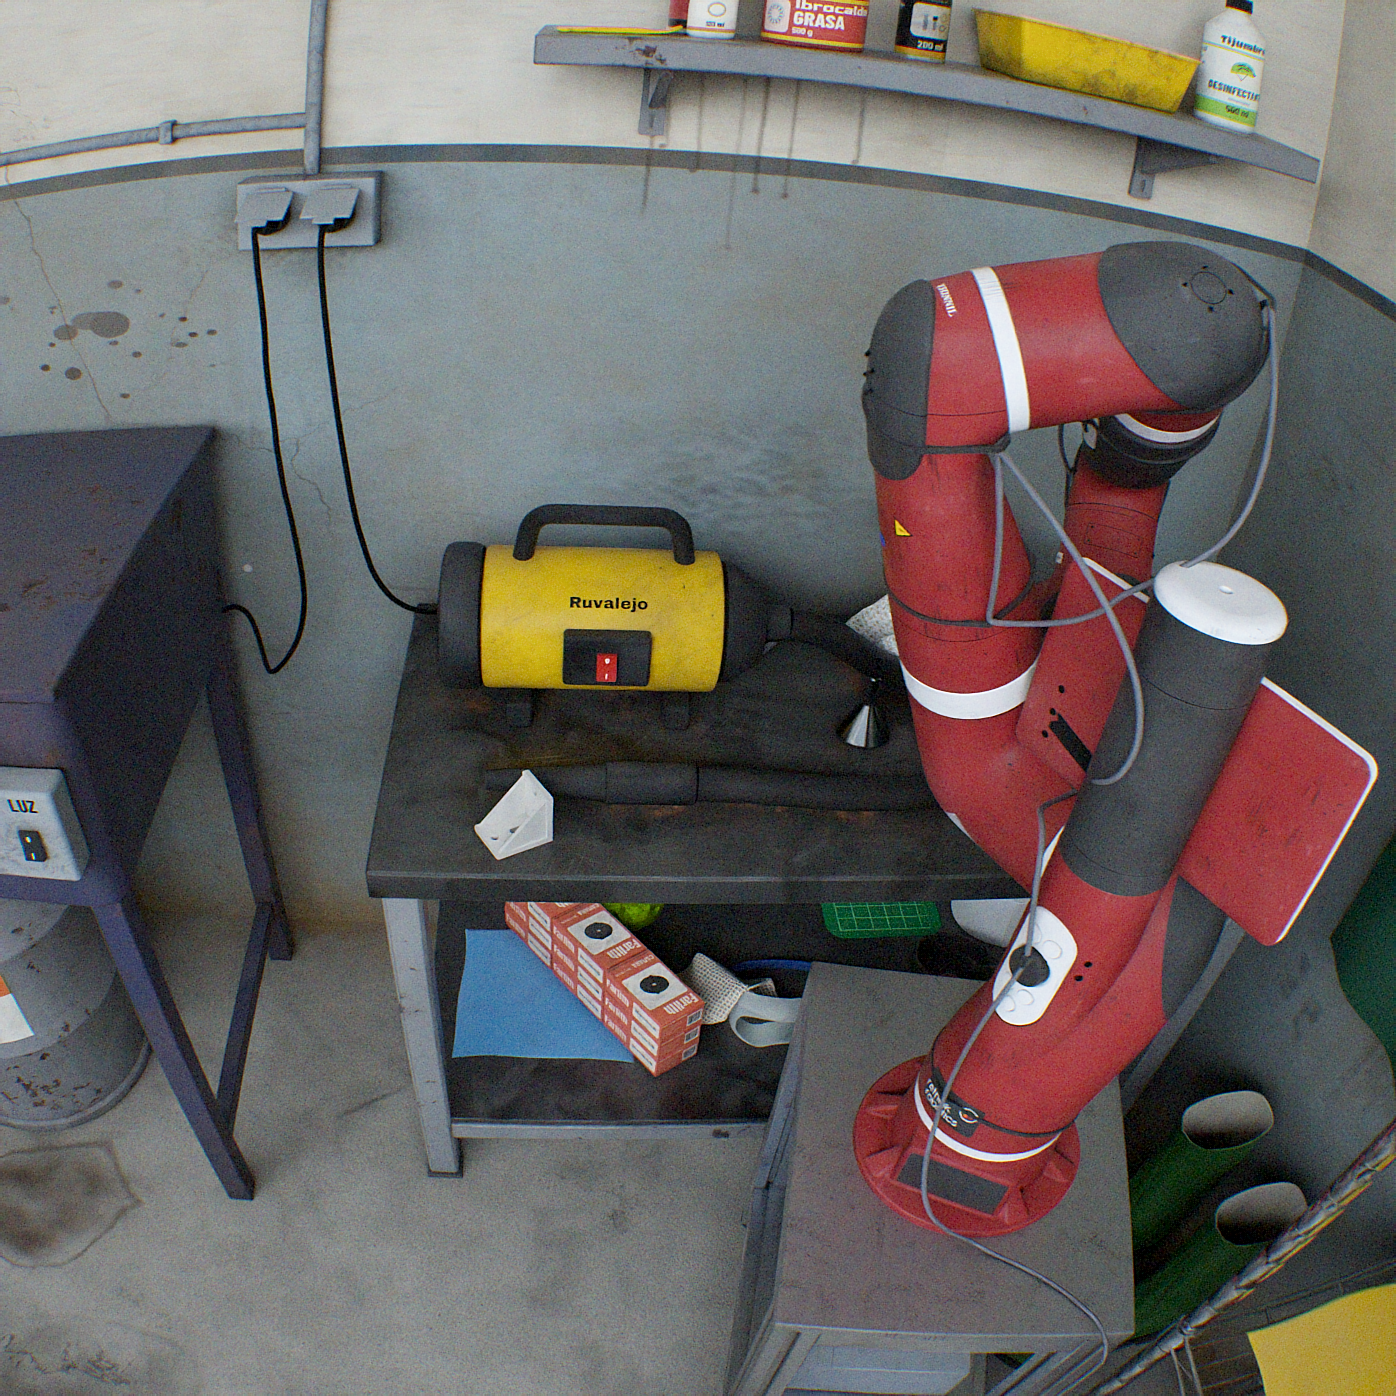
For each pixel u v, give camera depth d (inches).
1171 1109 62.22
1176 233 49.27
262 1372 46.99
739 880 44.98
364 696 62.80
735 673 50.97
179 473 46.05
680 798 47.12
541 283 49.43
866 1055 42.08
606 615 48.32
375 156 44.87
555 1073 58.93
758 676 56.03
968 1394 44.74
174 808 66.91
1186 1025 56.02
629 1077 59.18
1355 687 48.32
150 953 43.66
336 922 73.77
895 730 53.47
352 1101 62.63
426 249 47.88
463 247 48.01
